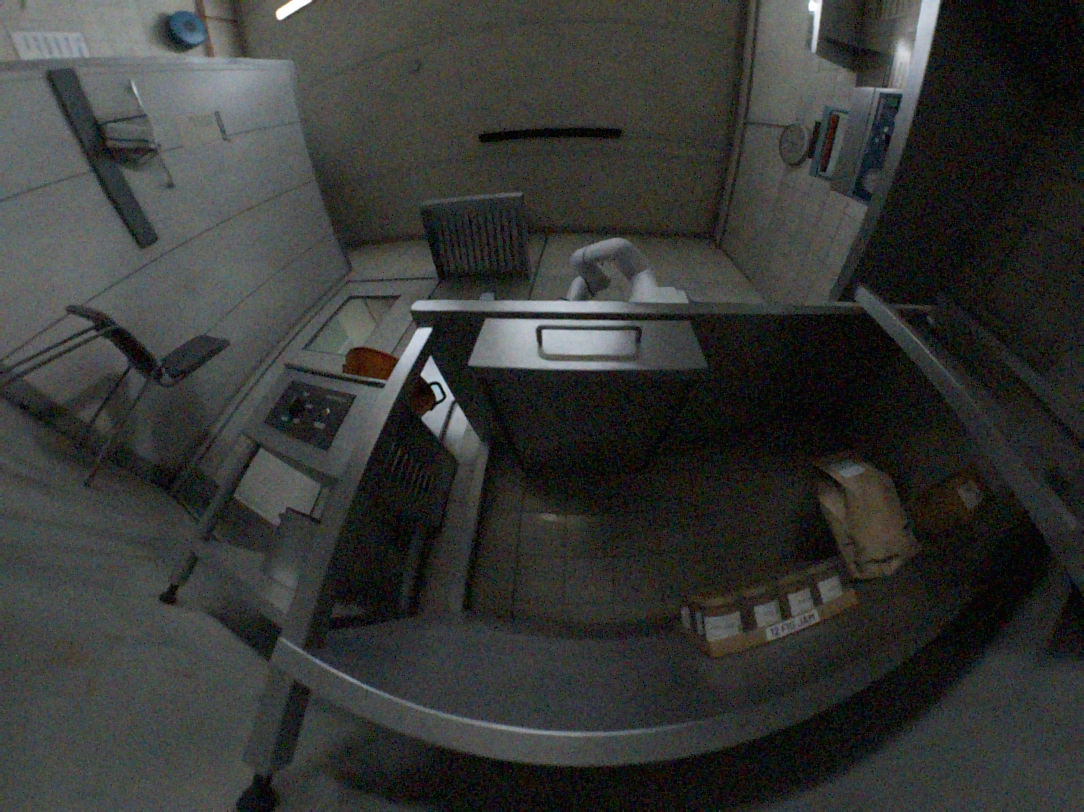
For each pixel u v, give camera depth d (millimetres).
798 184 1270
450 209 1629
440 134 2005
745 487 782
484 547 648
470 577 561
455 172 2246
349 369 700
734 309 555
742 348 612
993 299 294
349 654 113
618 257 742
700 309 555
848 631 123
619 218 2550
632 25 1439
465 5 1284
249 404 885
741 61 1500
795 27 858
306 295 1585
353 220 2473
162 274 479
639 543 672
